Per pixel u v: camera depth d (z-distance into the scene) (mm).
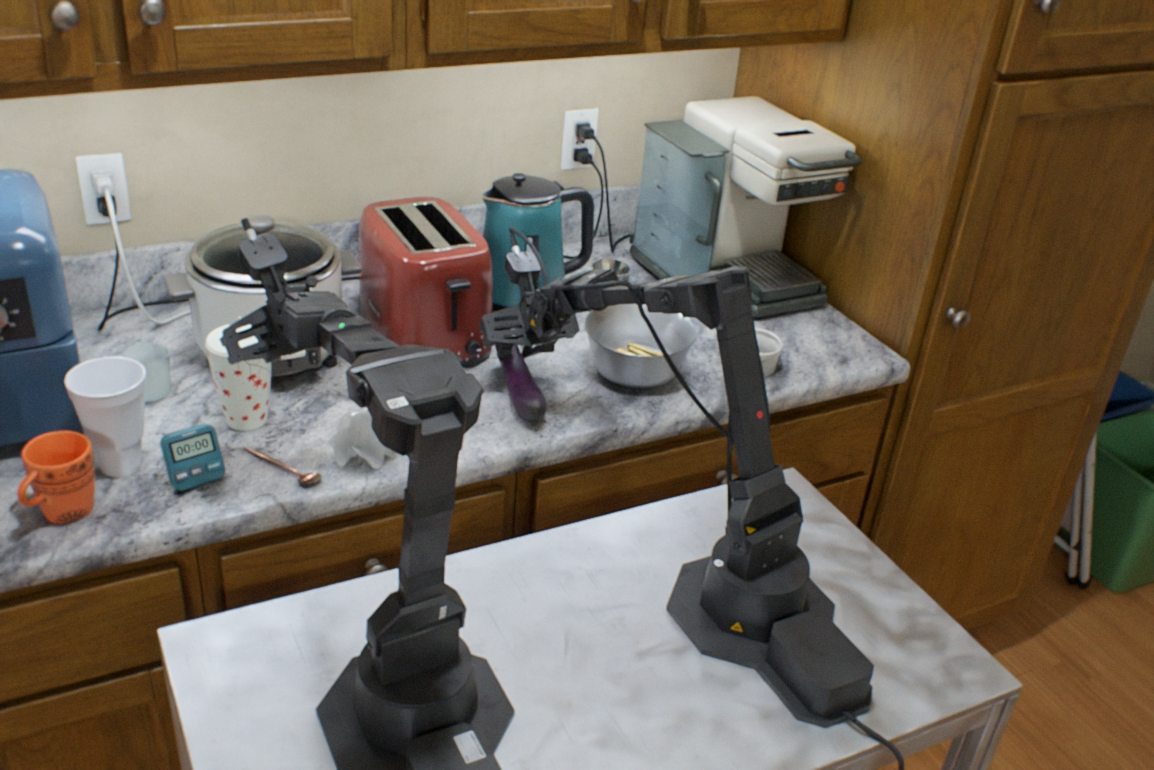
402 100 1932
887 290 1941
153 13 1346
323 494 1491
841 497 2015
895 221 1891
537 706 1275
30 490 1451
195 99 1774
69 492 1370
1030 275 1949
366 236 1792
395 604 1131
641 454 1736
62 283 1439
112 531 1395
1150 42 1775
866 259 1975
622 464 1716
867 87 1891
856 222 1980
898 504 2109
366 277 1825
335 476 1525
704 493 1640
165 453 1446
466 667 1207
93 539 1380
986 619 2500
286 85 1828
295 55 1483
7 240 1377
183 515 1432
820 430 1891
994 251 1871
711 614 1402
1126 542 2771
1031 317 2012
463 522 1627
